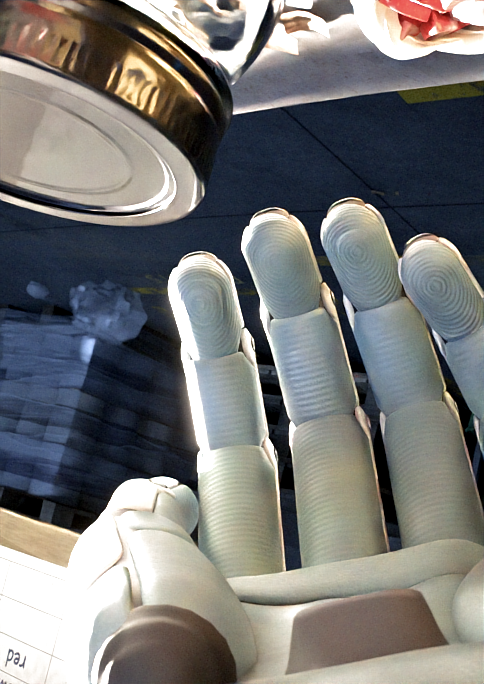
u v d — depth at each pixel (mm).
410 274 162
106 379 4626
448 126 1943
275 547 174
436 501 163
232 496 180
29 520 421
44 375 4741
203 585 114
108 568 122
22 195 193
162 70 142
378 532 171
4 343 5586
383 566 142
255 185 2555
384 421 188
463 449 175
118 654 102
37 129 158
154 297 4079
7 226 3578
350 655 95
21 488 4591
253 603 145
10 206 3312
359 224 172
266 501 181
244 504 178
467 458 174
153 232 3193
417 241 165
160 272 3662
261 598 145
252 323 4076
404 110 1930
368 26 263
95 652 106
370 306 182
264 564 168
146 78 140
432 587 129
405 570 139
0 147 170
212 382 191
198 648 103
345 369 195
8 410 4863
